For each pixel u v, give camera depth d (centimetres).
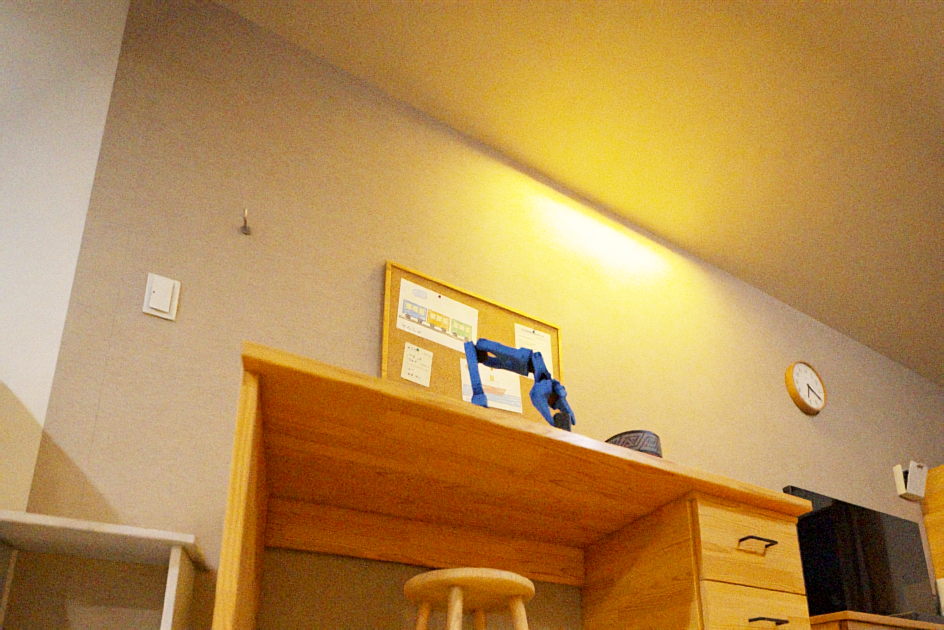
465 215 156.2
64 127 110.4
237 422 67.8
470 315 147.4
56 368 100.6
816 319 239.5
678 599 108.6
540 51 142.6
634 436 101.7
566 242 173.9
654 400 177.5
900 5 133.1
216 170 123.6
